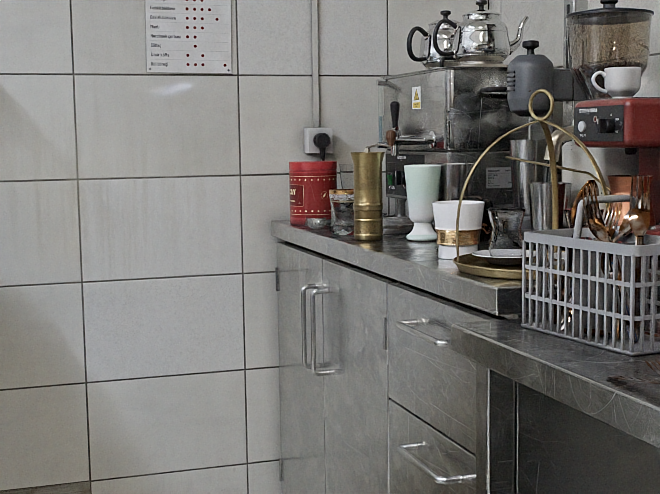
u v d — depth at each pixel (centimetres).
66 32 243.3
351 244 201.1
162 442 260.4
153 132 251.9
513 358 120.7
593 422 149.1
